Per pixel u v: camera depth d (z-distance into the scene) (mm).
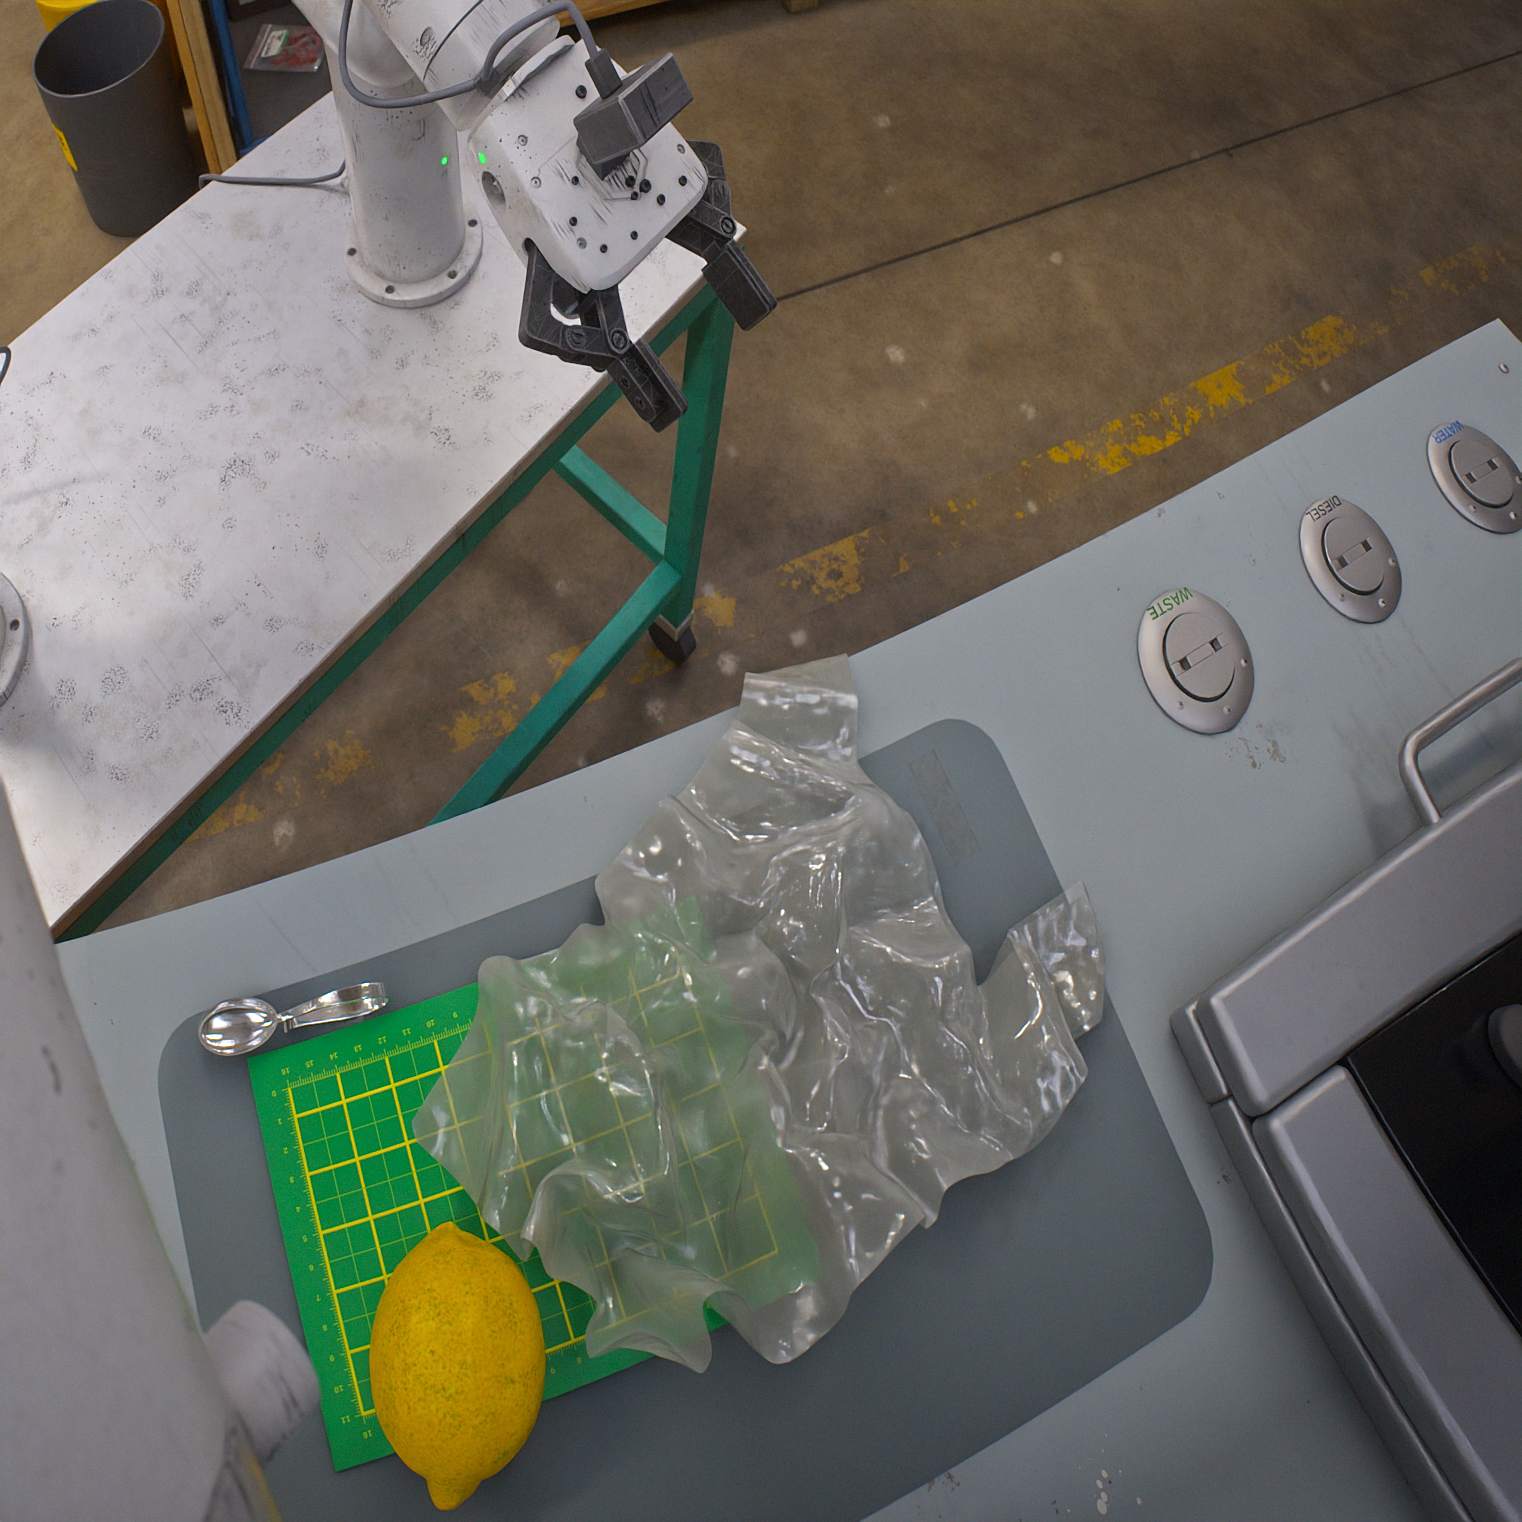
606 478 1400
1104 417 1653
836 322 1789
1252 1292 401
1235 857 515
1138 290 1796
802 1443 391
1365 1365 370
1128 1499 367
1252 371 1683
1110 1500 367
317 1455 399
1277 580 604
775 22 2239
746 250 1887
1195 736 556
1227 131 2023
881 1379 402
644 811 565
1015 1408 388
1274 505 633
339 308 943
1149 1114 450
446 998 515
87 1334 90
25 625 781
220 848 1368
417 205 884
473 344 914
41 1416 82
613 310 560
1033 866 528
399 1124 481
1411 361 1671
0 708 752
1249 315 1751
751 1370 410
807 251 1879
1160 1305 403
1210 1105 447
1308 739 545
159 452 871
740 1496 381
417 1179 467
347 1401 410
